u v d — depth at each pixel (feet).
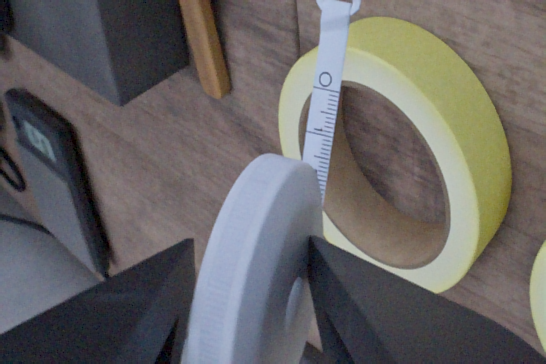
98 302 0.309
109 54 1.040
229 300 0.362
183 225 1.537
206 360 0.364
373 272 0.383
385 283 0.365
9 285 2.171
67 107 1.697
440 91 0.773
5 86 1.981
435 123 0.764
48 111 1.808
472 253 0.821
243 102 1.156
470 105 0.792
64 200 1.807
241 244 0.373
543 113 0.784
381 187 1.025
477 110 0.797
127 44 1.065
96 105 1.565
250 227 0.379
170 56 1.155
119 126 1.529
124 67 1.073
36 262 2.265
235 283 0.364
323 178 0.528
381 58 0.776
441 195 0.952
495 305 0.984
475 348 0.282
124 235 1.828
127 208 1.721
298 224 0.425
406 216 1.014
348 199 1.002
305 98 0.888
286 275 0.416
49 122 1.704
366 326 0.315
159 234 1.655
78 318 0.287
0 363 0.233
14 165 2.268
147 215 1.652
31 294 2.145
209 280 0.366
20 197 2.431
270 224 0.388
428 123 0.770
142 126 1.449
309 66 0.855
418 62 0.786
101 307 0.304
